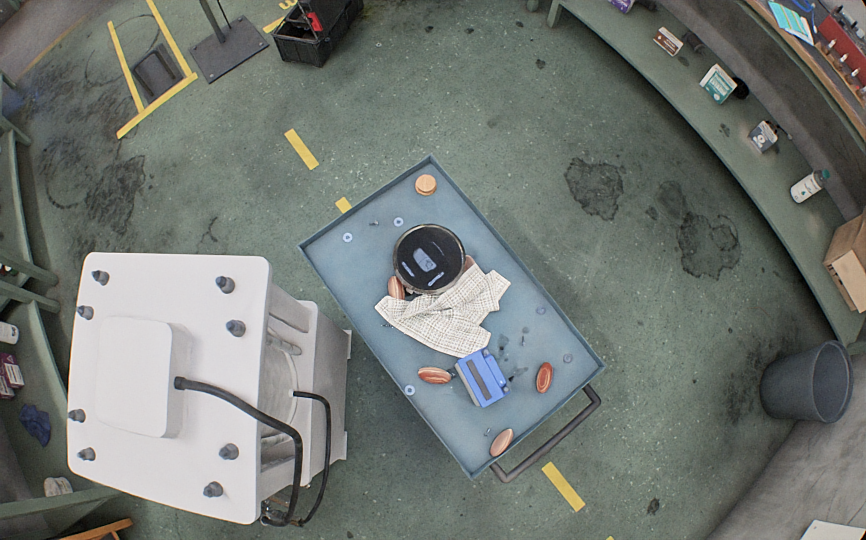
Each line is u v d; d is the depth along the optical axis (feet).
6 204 4.812
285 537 4.339
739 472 4.446
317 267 3.641
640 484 4.488
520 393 3.369
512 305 3.558
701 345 4.935
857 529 2.054
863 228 4.153
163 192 5.502
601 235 5.324
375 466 4.601
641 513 4.383
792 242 4.631
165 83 6.035
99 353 1.988
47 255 5.259
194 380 2.151
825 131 4.483
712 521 4.281
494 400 2.954
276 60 6.090
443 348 3.421
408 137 5.678
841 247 4.229
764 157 4.980
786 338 4.926
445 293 3.336
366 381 4.859
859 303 4.050
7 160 5.050
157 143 5.729
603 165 5.593
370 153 5.615
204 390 2.025
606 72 6.050
